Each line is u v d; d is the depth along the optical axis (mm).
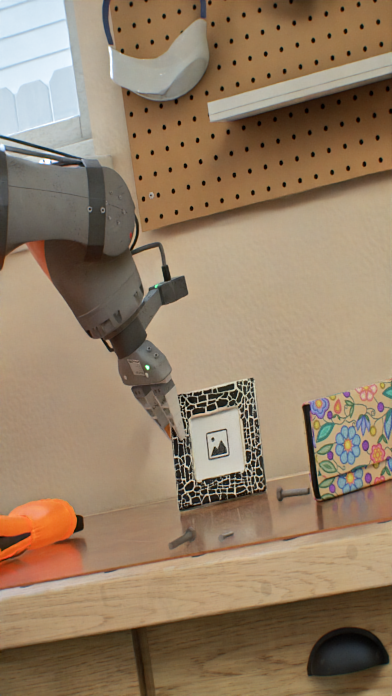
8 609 2244
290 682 2179
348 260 2700
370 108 2645
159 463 2834
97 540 2519
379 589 2130
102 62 2816
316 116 2675
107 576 2215
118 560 2294
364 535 2073
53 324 2880
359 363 2706
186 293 2601
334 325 2715
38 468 2909
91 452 2874
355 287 2699
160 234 2804
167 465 2829
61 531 2548
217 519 2440
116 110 2814
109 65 2812
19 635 2241
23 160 2435
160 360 2531
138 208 2813
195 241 2784
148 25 2759
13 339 2908
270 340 2753
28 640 2237
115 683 2262
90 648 2270
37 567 2403
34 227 2416
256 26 2698
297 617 2169
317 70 2669
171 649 2231
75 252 2480
